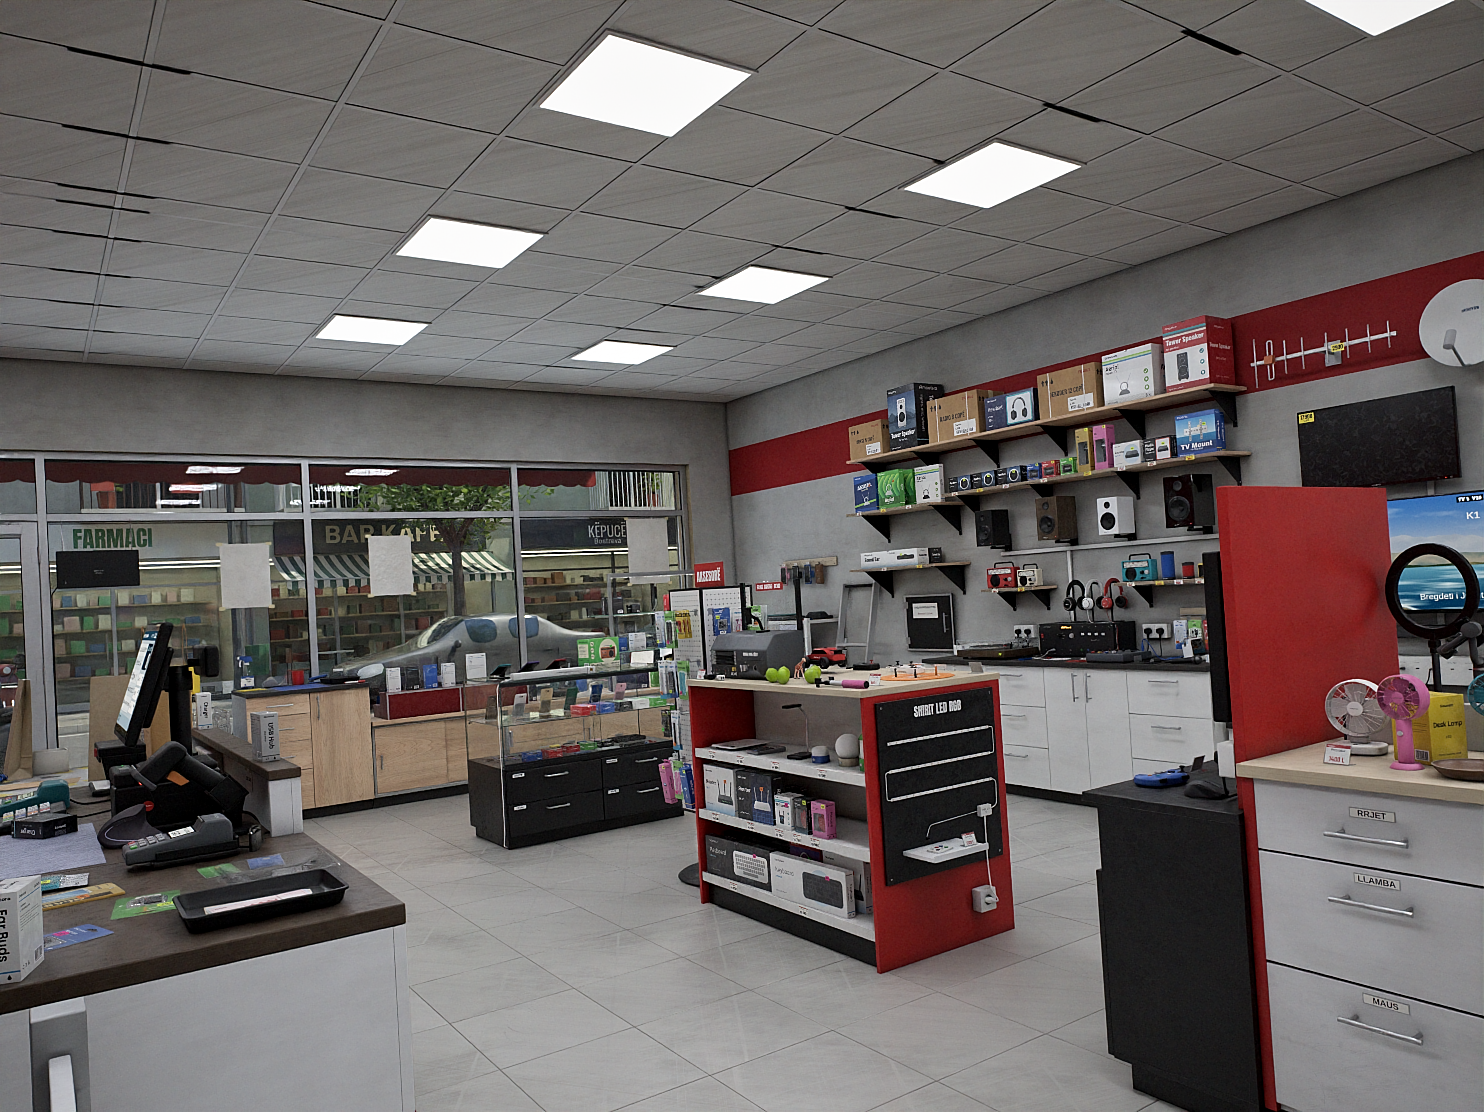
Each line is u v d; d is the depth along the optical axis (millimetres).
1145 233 5752
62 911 1606
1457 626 2653
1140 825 2707
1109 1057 2978
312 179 4388
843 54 3623
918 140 4367
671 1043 3247
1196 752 5529
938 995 3497
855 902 4007
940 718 3932
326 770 7276
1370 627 2891
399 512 8339
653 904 4735
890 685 3879
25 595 6932
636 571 9536
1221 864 2526
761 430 9597
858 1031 3252
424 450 8407
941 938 3892
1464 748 2344
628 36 3403
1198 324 5712
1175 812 2622
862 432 7992
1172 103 4163
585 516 9269
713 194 4819
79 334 6458
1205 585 2631
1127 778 5884
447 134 4050
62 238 4875
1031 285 6646
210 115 3784
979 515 7140
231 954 1406
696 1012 3477
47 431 6990
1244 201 5339
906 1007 3414
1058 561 6899
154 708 2392
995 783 4074
